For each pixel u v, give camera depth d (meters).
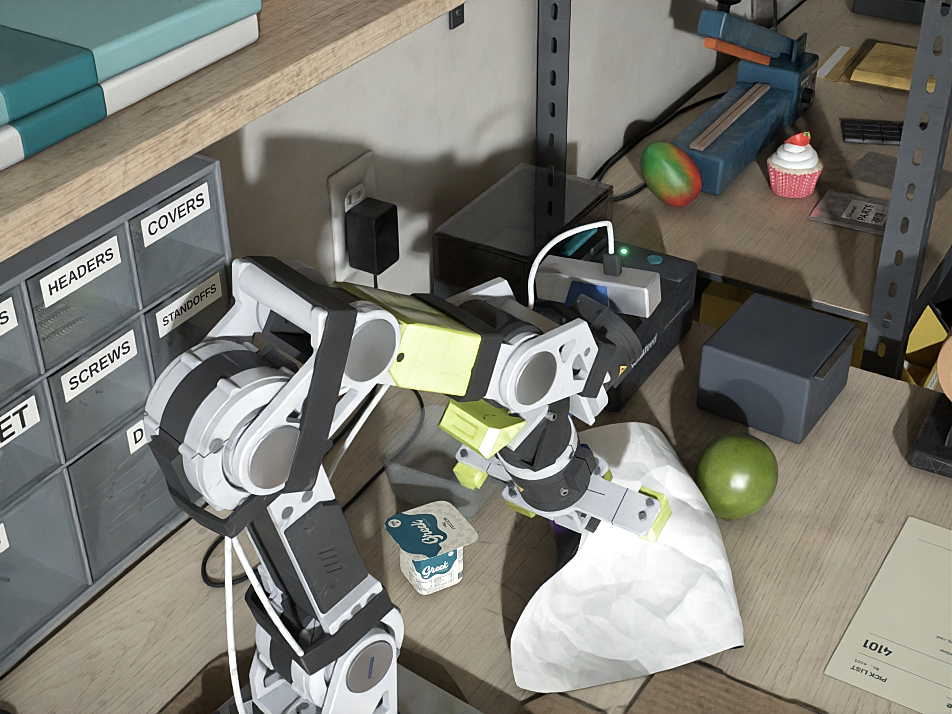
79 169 0.638
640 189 1.716
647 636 1.062
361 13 0.814
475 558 1.149
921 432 1.256
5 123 0.635
